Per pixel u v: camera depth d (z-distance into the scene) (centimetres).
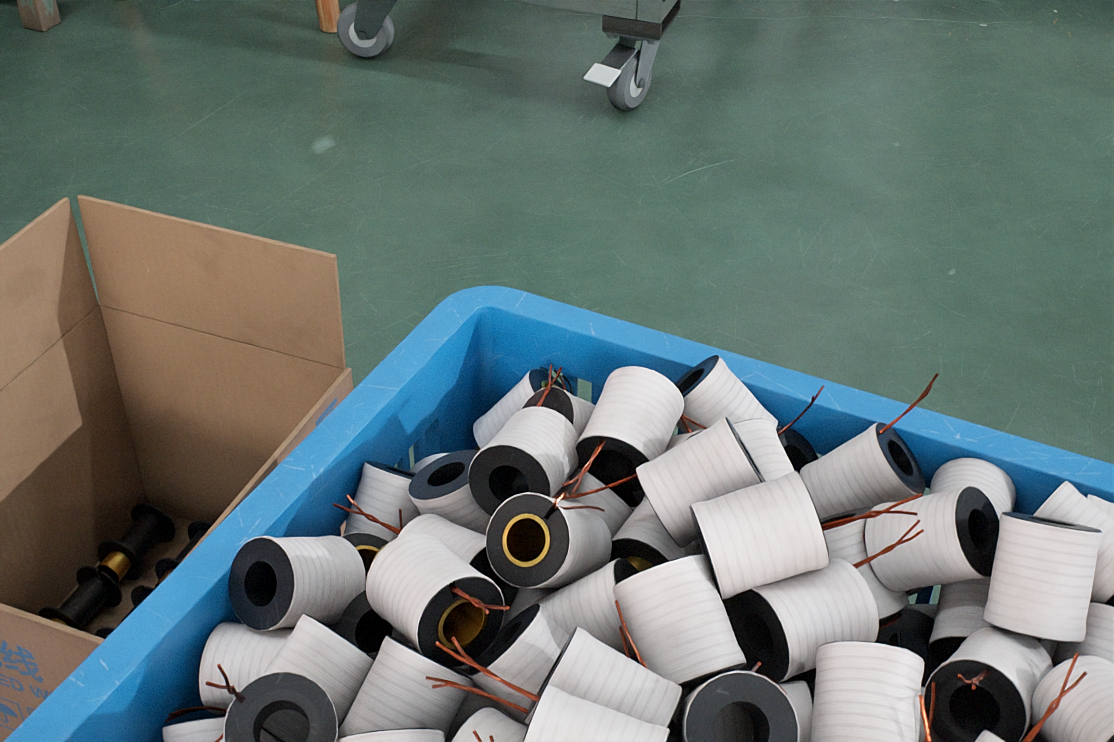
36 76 177.6
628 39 168.4
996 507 65.1
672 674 53.4
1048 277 142.0
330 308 92.5
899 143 164.3
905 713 51.2
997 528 61.7
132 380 104.7
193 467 108.1
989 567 60.3
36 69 179.2
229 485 107.7
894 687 51.3
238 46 184.9
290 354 96.4
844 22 191.6
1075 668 53.6
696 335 133.9
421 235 147.9
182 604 59.4
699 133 166.1
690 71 179.4
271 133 165.8
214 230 92.7
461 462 67.2
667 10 162.5
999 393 127.0
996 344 132.9
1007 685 53.7
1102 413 124.7
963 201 153.9
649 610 54.2
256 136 165.2
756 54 183.5
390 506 67.8
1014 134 166.2
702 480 59.1
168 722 60.5
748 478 58.8
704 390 69.0
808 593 55.8
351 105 171.6
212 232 92.8
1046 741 54.4
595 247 146.2
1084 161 161.1
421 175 158.0
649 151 162.6
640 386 66.5
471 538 62.1
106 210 95.5
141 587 101.4
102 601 102.8
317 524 67.3
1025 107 171.7
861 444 66.9
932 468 69.3
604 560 62.0
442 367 75.0
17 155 161.4
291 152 162.1
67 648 77.6
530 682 54.2
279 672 50.6
